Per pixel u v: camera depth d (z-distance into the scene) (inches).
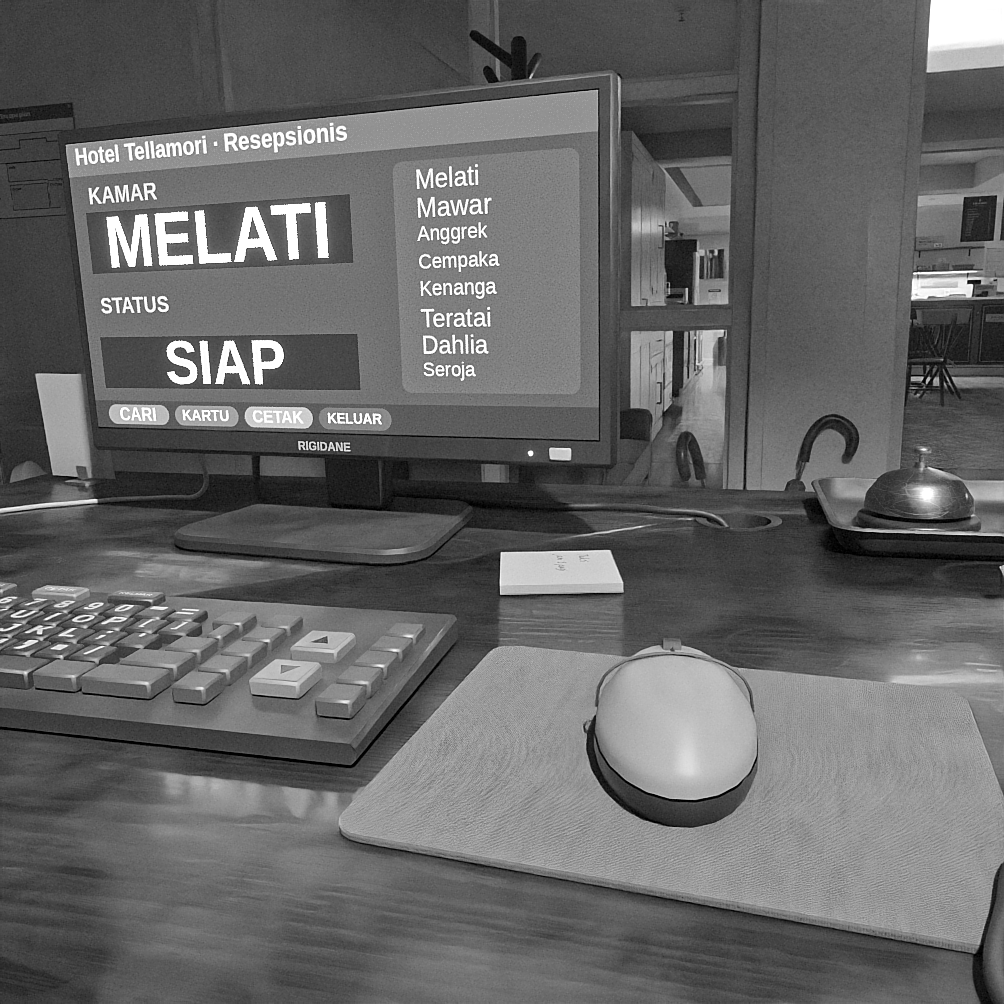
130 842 12.26
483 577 23.73
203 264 28.04
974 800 12.54
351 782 13.66
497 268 24.97
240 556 26.33
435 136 24.80
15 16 99.46
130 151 28.11
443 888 11.13
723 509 30.68
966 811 12.28
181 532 27.37
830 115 79.71
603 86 23.12
